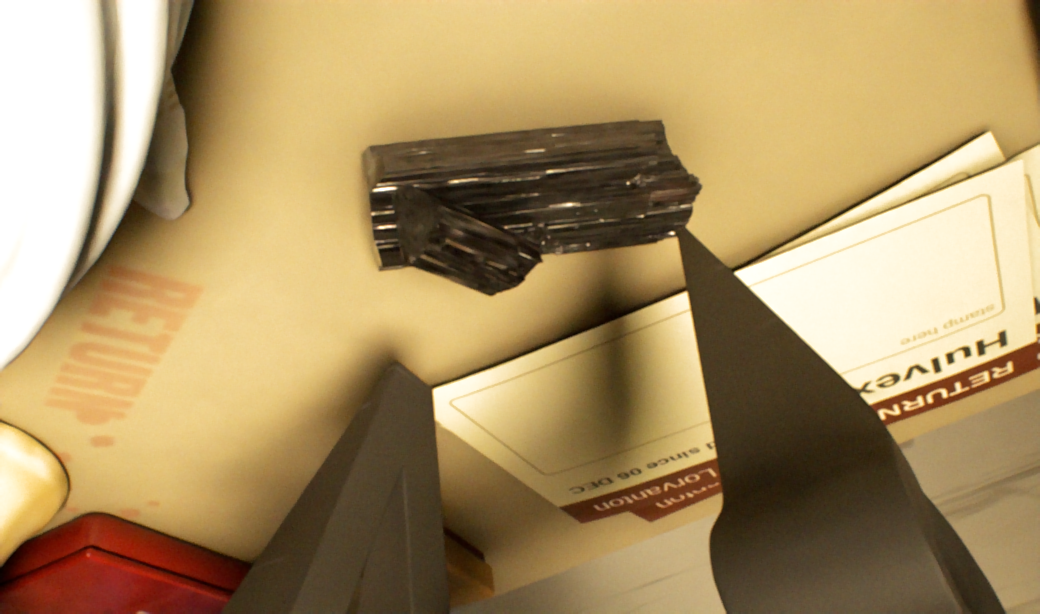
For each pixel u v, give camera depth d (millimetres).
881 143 187
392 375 169
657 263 209
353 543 149
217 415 235
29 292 97
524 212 170
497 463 270
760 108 174
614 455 273
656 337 225
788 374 110
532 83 162
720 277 131
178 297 196
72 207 88
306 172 172
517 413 246
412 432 169
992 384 272
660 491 299
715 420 112
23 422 225
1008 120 186
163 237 180
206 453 250
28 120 82
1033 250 222
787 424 104
